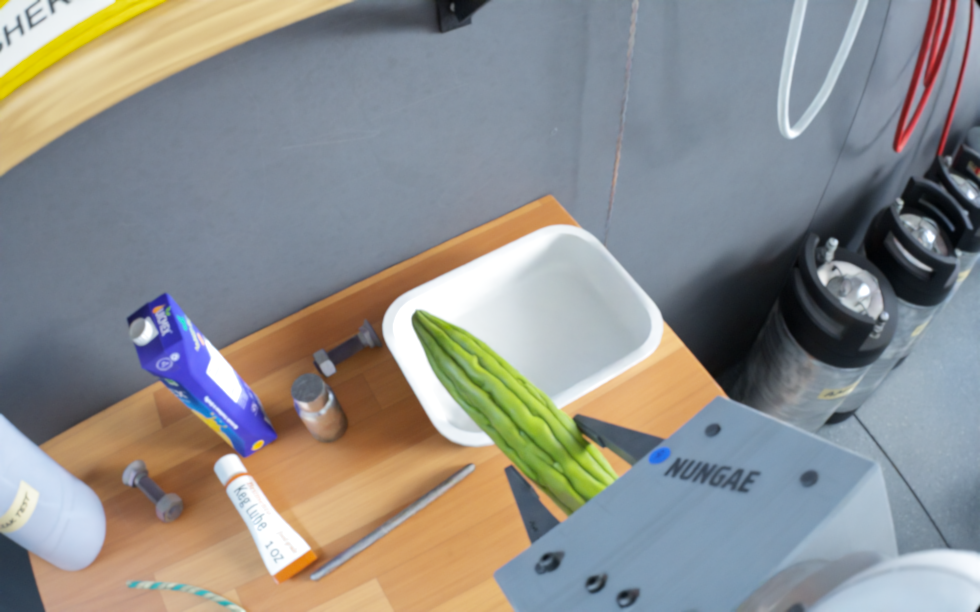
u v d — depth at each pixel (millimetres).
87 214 388
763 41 645
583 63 540
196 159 412
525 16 471
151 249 442
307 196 492
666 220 820
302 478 487
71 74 139
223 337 552
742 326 1337
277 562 437
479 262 552
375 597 433
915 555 81
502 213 636
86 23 138
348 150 481
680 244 891
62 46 139
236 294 524
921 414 1417
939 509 1259
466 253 610
